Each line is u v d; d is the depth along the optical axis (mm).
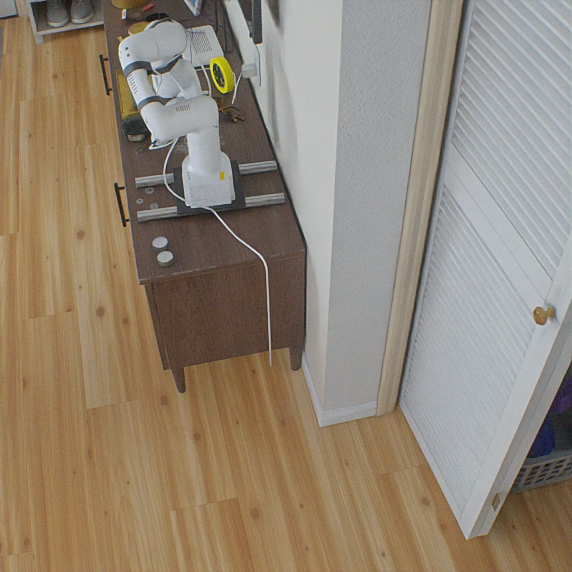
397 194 1663
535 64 1208
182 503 2149
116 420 2318
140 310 2582
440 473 2131
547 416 2163
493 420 1720
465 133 1502
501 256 1489
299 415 2329
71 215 2865
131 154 2240
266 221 2064
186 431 2295
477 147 1472
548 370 1455
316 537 2085
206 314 2117
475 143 1476
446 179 1633
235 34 2617
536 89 1237
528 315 1451
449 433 1999
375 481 2190
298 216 2073
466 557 2040
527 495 2152
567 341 1394
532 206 1338
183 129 1886
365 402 2273
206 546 2069
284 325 2233
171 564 2035
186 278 1993
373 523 2109
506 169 1391
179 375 2299
